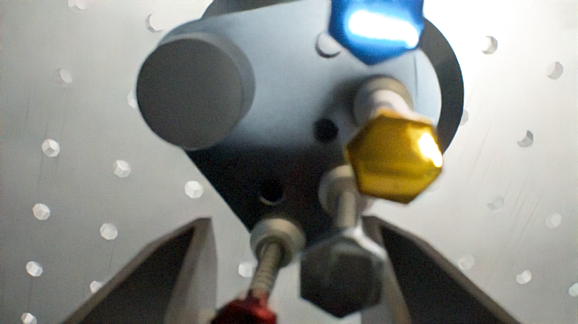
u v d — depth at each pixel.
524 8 0.344
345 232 0.093
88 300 0.097
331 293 0.094
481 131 0.374
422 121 0.085
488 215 0.397
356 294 0.094
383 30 0.082
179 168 0.378
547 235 0.404
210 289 0.114
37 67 0.350
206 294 0.109
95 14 0.340
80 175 0.378
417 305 0.115
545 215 0.398
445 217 0.396
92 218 0.390
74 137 0.368
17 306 0.417
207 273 0.111
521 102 0.367
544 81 0.362
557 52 0.355
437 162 0.087
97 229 0.394
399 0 0.081
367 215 0.119
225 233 0.397
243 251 0.402
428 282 0.108
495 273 0.415
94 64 0.351
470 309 0.100
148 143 0.371
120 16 0.341
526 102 0.367
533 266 0.414
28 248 0.398
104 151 0.372
